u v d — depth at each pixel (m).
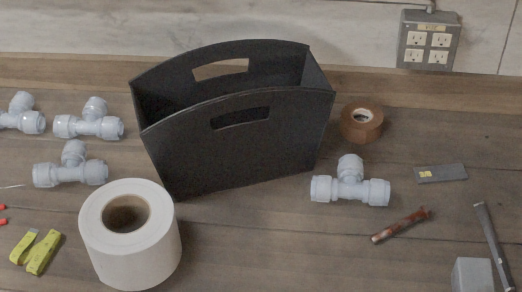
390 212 1.105
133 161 1.212
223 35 1.241
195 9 1.204
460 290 0.865
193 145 1.041
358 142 1.222
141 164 1.205
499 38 1.164
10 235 1.093
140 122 1.020
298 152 1.129
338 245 1.060
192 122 1.003
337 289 0.999
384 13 1.160
